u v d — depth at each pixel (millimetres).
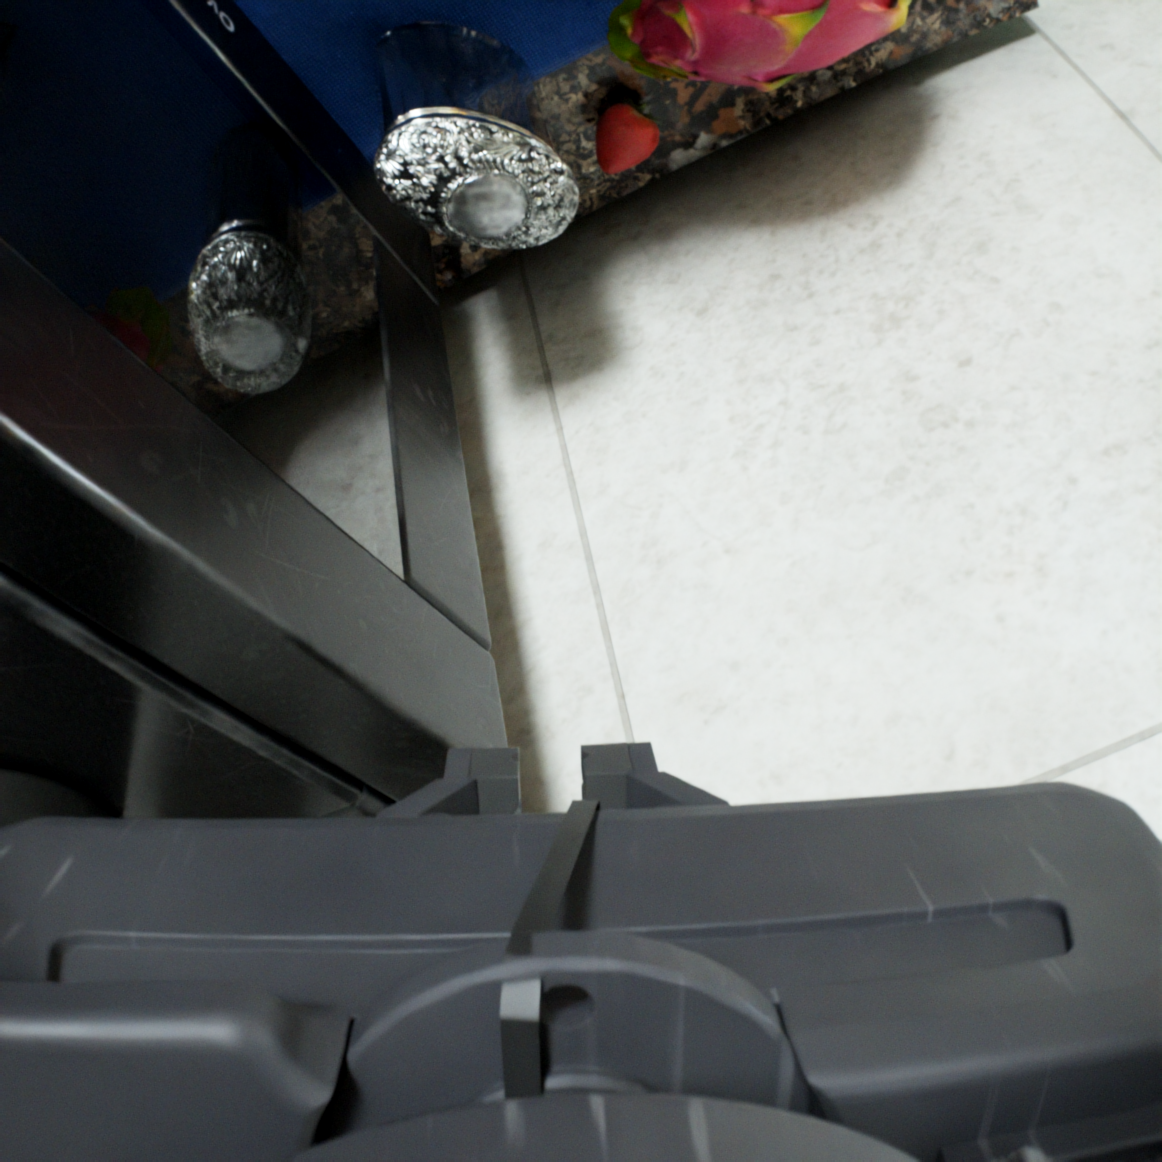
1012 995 133
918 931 154
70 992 124
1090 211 367
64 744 246
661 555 385
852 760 318
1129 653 292
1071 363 343
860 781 314
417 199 336
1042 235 372
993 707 305
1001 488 336
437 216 342
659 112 433
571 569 400
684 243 454
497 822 185
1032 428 340
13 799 243
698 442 401
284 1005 127
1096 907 150
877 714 321
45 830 180
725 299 428
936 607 328
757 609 357
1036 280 365
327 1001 143
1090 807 179
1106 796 183
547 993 145
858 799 189
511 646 396
